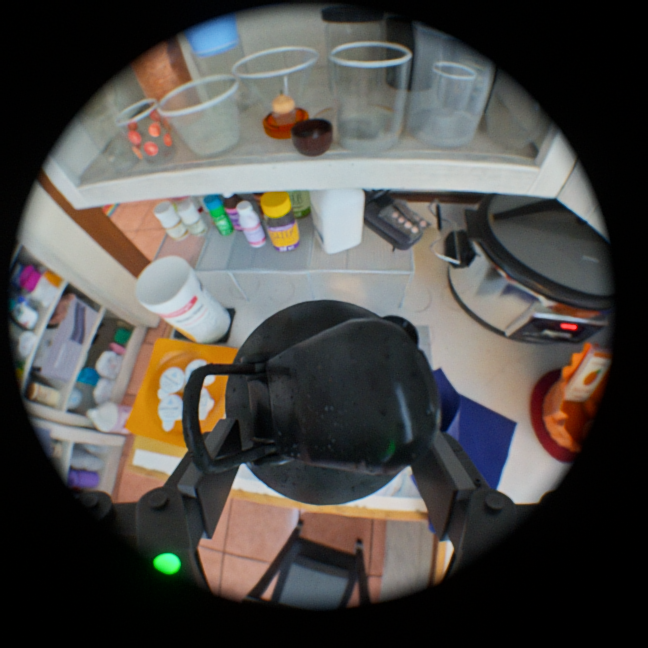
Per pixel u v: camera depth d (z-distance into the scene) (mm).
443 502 69
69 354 1180
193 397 73
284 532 1124
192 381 75
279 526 1138
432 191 628
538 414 453
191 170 299
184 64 300
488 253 423
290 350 77
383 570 936
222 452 85
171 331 640
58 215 1007
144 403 529
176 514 57
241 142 315
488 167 253
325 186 303
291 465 104
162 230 2185
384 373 51
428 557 481
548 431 438
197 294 481
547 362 503
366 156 272
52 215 976
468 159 256
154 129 274
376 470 51
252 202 616
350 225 464
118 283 1396
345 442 57
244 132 327
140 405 526
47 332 1087
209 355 567
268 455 91
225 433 91
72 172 318
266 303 648
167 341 585
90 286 1276
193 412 72
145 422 508
